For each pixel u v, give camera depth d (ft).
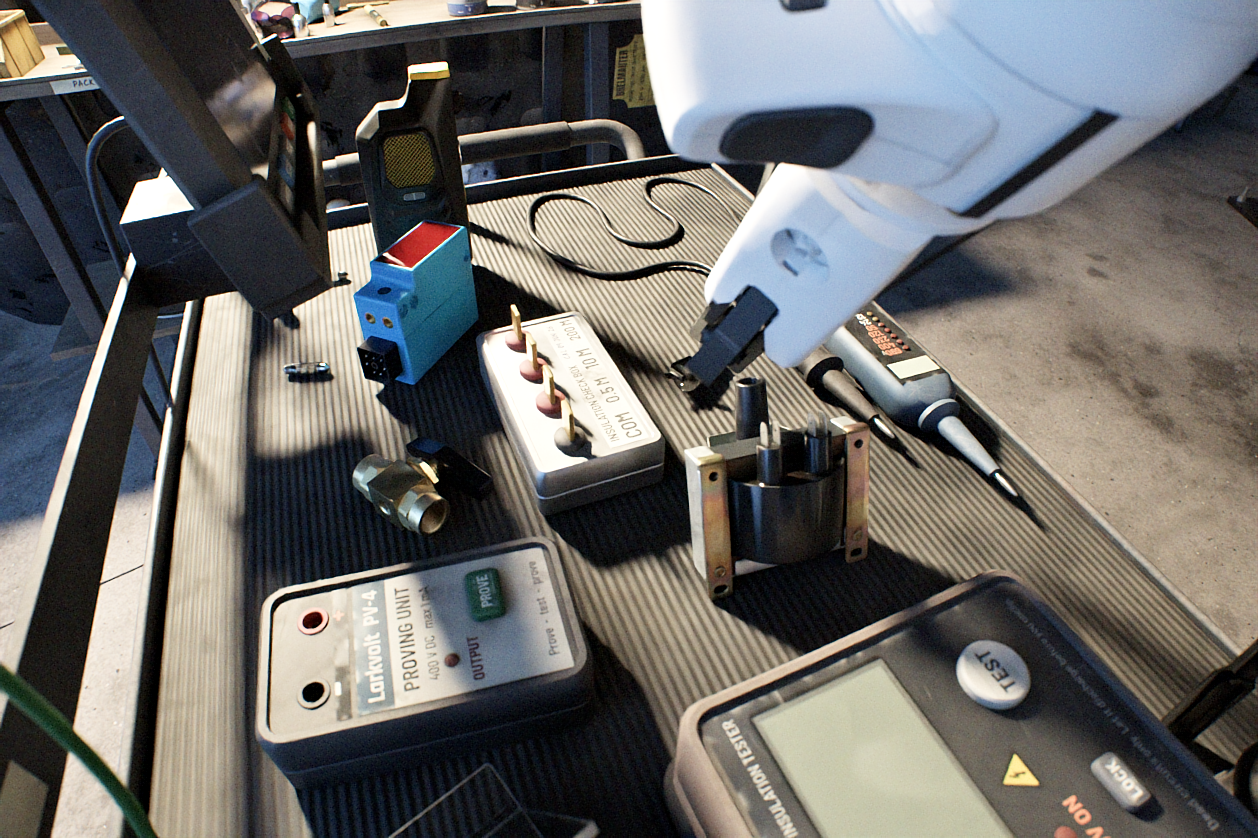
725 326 0.875
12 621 4.191
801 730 0.782
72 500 0.831
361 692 0.894
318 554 1.227
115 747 3.629
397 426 1.474
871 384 1.510
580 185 2.338
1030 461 1.414
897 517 1.302
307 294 1.040
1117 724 0.778
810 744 0.769
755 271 0.793
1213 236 8.342
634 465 1.294
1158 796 0.717
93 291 4.213
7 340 6.488
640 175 2.400
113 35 0.774
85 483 0.875
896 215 0.646
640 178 2.381
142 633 1.047
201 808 0.899
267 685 0.889
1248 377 6.187
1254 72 14.445
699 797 0.774
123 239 5.135
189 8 1.058
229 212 0.911
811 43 0.478
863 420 1.498
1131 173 9.770
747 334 0.868
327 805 0.912
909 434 1.467
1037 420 5.710
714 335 0.886
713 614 1.152
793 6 0.480
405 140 1.628
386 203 1.714
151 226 1.206
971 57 0.442
